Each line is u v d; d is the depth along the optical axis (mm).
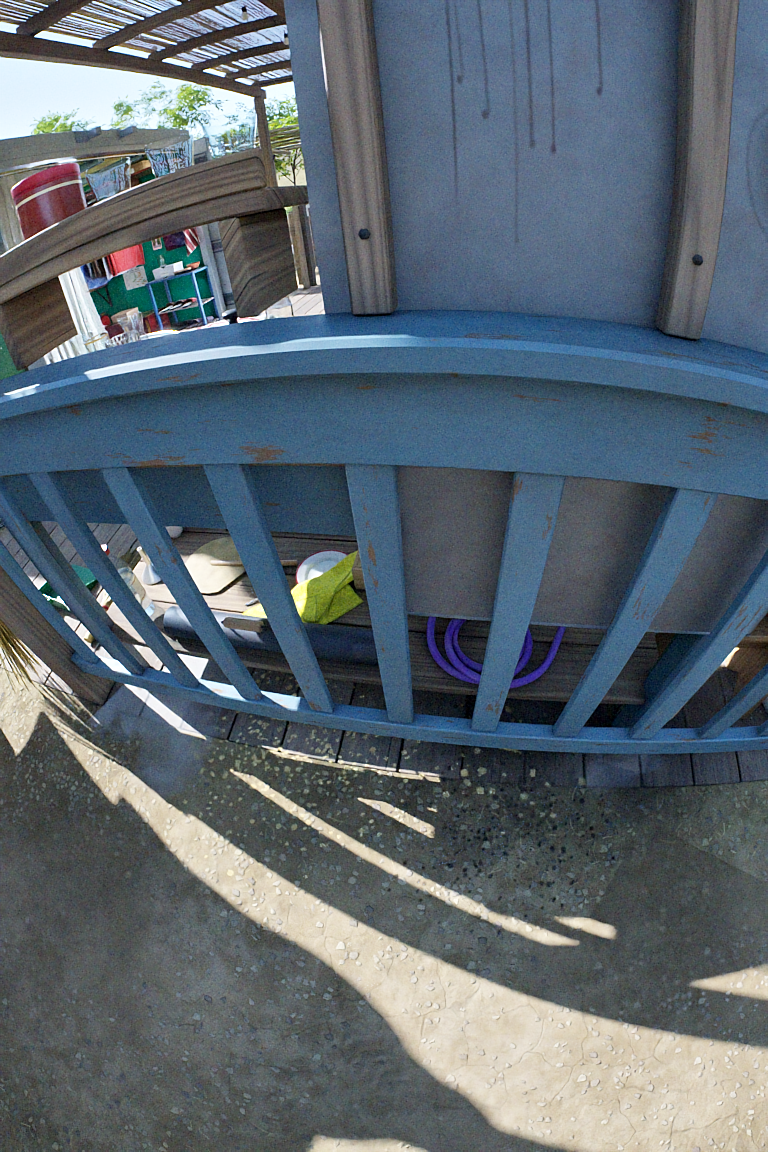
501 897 746
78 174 324
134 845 844
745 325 279
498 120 216
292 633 659
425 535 541
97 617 797
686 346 276
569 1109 383
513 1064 483
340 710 866
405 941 702
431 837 855
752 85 127
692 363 251
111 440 427
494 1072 476
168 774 977
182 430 406
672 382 262
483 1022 562
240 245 322
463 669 860
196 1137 349
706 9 90
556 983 599
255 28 1472
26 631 847
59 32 871
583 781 916
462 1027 559
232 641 936
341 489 535
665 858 739
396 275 326
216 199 291
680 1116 305
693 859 720
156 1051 490
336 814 904
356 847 850
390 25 164
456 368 293
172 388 342
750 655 924
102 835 854
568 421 334
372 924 731
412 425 366
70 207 335
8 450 462
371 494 438
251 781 966
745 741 712
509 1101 421
